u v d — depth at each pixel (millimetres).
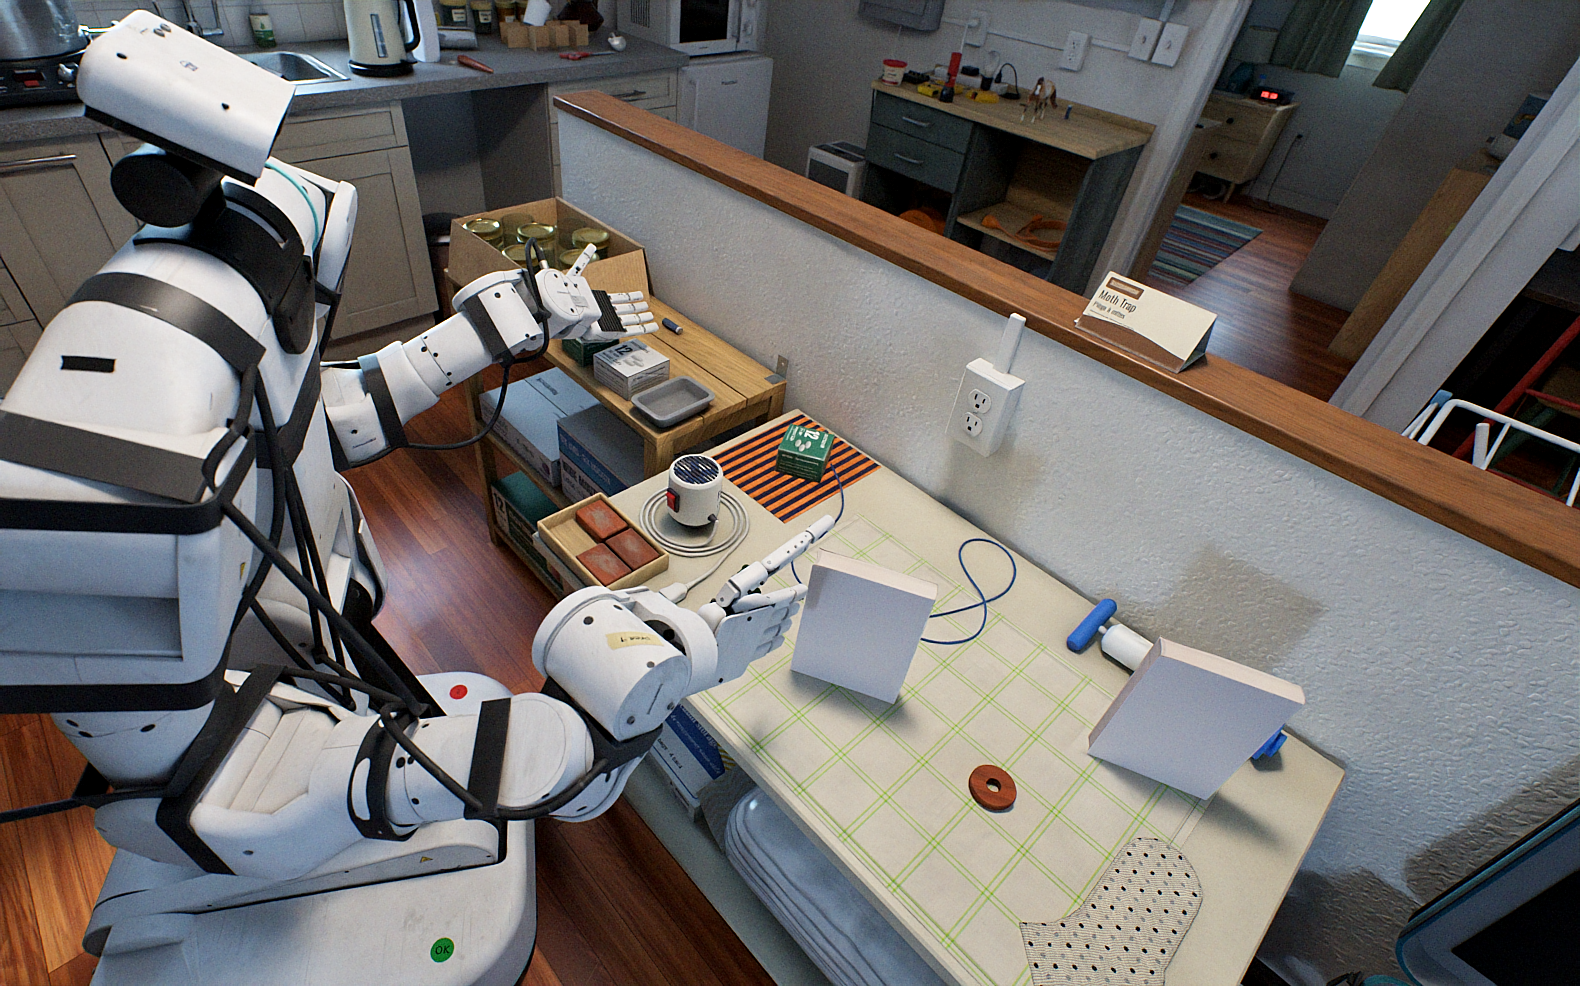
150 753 518
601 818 1532
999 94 2886
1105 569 1026
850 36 3380
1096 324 918
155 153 478
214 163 481
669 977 1328
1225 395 838
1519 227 2088
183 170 485
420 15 2322
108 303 442
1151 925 727
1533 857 732
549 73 2483
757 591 930
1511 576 705
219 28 2283
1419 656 787
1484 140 3160
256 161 482
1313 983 1041
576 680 545
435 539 2079
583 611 565
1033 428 1023
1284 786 856
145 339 443
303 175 740
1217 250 4204
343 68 2288
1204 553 914
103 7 2148
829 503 1164
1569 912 725
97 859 1400
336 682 616
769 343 1357
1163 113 2603
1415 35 4109
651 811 1348
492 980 1031
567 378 1825
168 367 445
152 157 473
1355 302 3688
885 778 826
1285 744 898
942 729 877
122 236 1994
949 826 790
